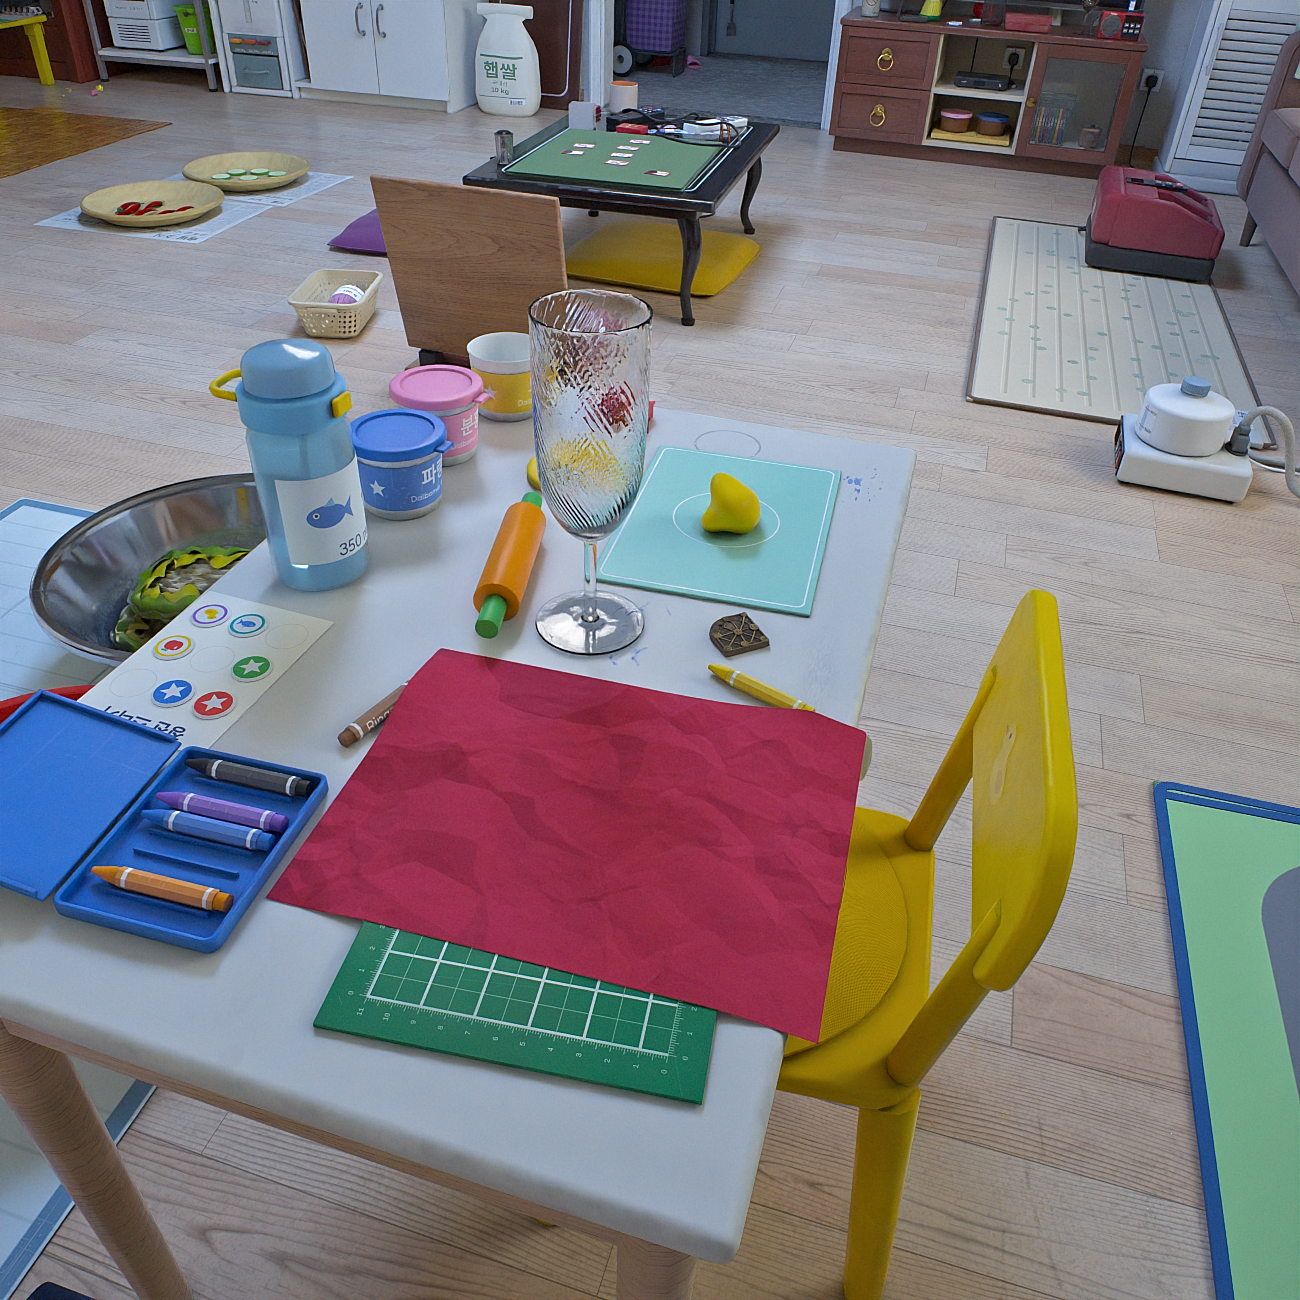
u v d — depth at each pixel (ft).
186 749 1.953
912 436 6.902
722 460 2.995
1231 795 4.306
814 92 16.664
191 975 1.610
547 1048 1.524
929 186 12.153
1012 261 9.900
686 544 2.631
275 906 1.720
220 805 1.833
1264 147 9.992
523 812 1.889
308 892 1.742
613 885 1.764
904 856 2.776
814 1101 3.216
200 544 5.146
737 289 9.063
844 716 2.147
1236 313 9.080
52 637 4.126
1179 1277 2.837
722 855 1.824
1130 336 8.444
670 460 2.984
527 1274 2.795
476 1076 1.496
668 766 1.995
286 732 2.051
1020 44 13.151
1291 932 3.763
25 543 5.512
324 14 14.046
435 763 1.981
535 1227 2.893
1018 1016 3.476
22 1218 2.844
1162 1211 2.979
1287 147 8.816
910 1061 2.205
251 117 13.885
